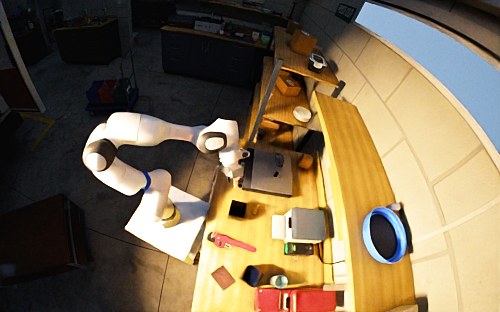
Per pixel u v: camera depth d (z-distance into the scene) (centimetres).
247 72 294.6
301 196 110.4
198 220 103.4
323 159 121.2
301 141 157.6
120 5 225.7
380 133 72.4
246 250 83.0
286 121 138.2
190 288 129.2
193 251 137.7
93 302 90.8
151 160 192.6
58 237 81.9
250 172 106.6
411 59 51.0
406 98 58.7
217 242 79.6
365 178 59.1
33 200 112.1
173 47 257.0
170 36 241.0
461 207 31.4
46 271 76.1
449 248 31.3
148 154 195.9
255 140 175.8
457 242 29.4
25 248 62.0
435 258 34.5
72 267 91.0
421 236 41.6
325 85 137.3
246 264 78.8
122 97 204.1
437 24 39.3
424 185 46.3
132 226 88.8
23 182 114.3
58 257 74.1
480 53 22.9
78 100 210.1
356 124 80.2
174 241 91.8
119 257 124.5
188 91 282.9
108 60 290.9
